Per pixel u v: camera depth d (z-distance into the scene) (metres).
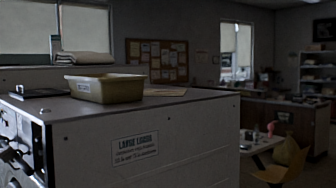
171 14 5.767
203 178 1.209
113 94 1.028
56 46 2.156
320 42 7.385
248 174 4.014
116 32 4.976
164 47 5.686
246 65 7.670
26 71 1.500
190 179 1.157
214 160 1.250
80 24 4.597
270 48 8.309
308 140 4.407
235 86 5.623
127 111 0.938
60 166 0.804
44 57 2.466
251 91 5.129
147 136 0.999
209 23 6.525
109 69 1.817
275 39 8.379
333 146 5.206
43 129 0.776
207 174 1.225
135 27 5.225
